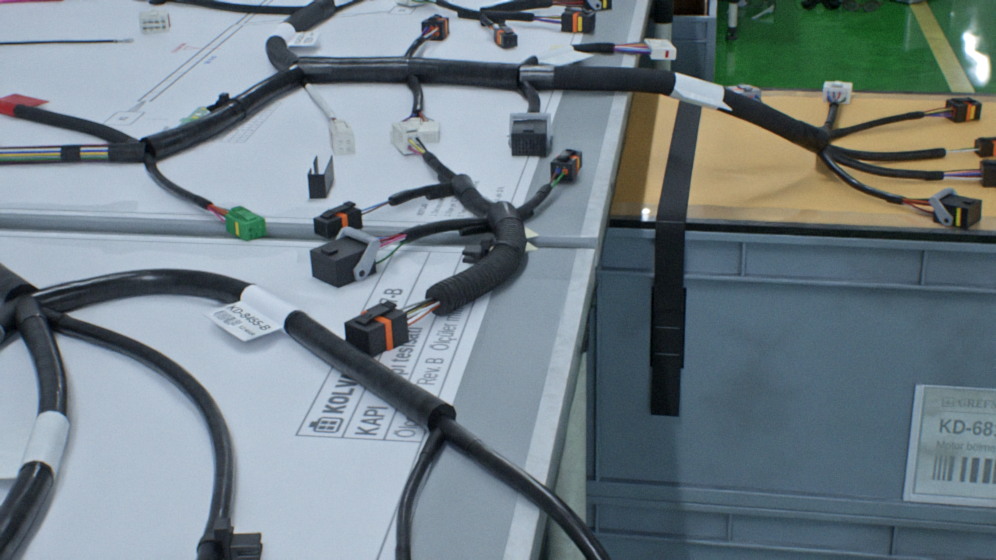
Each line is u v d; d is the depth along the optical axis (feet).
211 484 2.154
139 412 2.361
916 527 4.178
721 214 3.959
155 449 2.251
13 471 2.147
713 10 8.157
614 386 4.187
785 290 3.972
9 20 4.864
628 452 4.271
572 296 2.739
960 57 15.109
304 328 2.536
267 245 3.001
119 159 3.481
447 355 2.523
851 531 4.253
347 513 2.074
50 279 2.866
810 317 3.993
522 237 2.877
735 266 3.968
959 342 3.948
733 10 15.825
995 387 3.985
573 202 3.194
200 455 2.232
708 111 4.809
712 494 4.248
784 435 4.159
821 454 4.164
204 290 2.741
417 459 2.206
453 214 3.138
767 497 4.220
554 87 3.932
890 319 3.955
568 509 2.041
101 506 2.106
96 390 2.434
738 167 4.302
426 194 3.204
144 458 2.227
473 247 2.854
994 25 16.279
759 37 16.033
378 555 1.978
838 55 15.286
